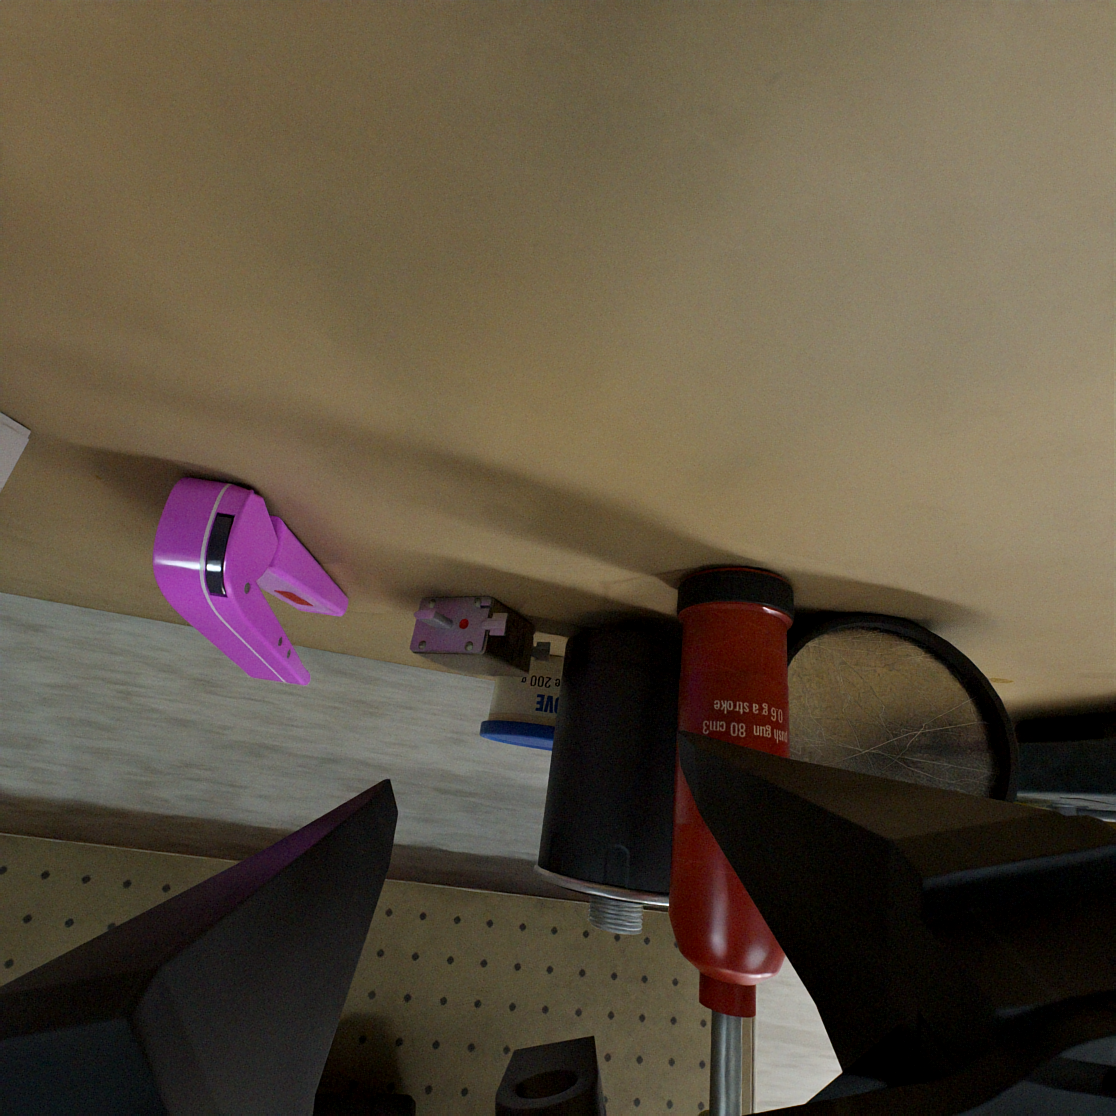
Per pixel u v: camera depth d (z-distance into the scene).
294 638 0.454
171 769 0.445
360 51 0.077
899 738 0.224
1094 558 0.173
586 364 0.126
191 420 0.171
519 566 0.244
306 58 0.079
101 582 0.371
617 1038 0.430
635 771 0.248
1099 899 0.066
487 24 0.072
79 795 0.426
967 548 0.178
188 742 0.453
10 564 0.360
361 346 0.131
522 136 0.084
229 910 0.081
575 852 0.243
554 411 0.143
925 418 0.127
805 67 0.072
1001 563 0.184
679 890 0.183
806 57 0.071
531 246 0.101
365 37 0.076
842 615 0.245
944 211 0.086
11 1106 0.065
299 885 0.098
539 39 0.073
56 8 0.077
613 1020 0.433
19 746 0.428
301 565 0.252
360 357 0.134
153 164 0.096
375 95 0.082
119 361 0.148
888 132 0.077
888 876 0.073
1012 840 0.068
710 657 0.203
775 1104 0.462
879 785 0.089
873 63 0.071
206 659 0.476
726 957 0.169
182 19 0.076
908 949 0.071
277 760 0.463
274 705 0.476
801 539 0.187
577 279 0.106
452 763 0.492
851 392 0.123
